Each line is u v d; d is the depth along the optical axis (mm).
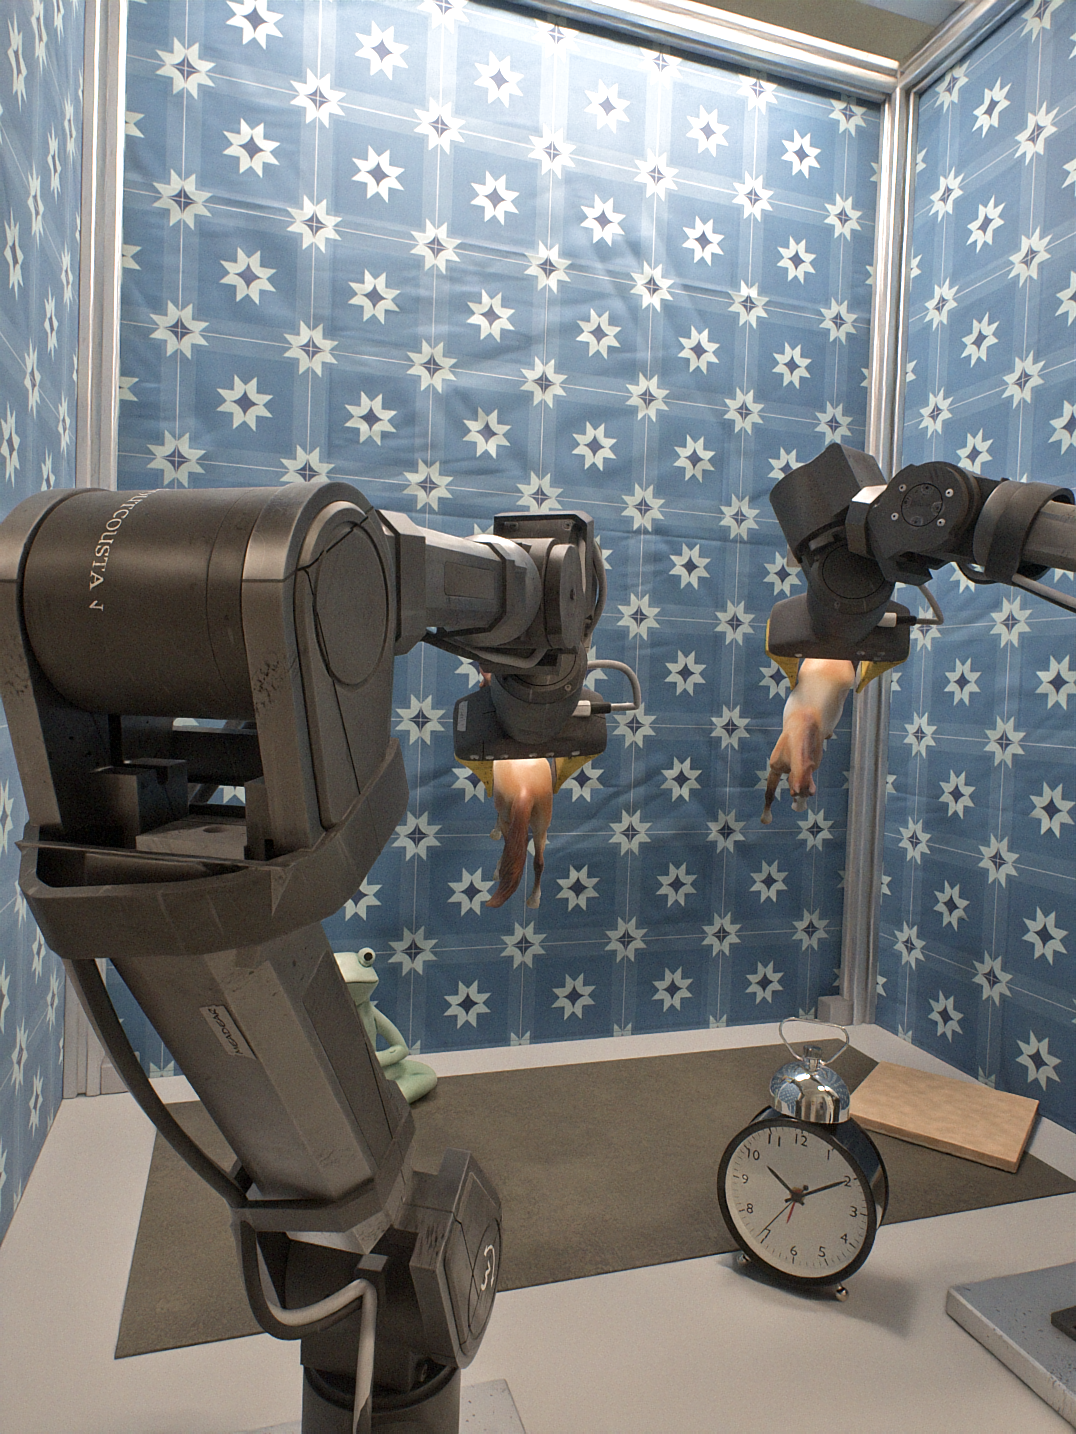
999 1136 766
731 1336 534
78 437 782
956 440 960
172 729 275
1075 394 823
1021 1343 513
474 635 448
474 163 906
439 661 915
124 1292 553
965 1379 507
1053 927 831
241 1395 477
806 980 1062
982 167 935
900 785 1028
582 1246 612
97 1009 231
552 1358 511
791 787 786
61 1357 499
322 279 866
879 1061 949
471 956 938
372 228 878
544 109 925
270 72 845
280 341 857
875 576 638
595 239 947
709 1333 536
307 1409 357
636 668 981
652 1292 571
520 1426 442
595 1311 551
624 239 957
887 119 1036
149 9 812
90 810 243
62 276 710
